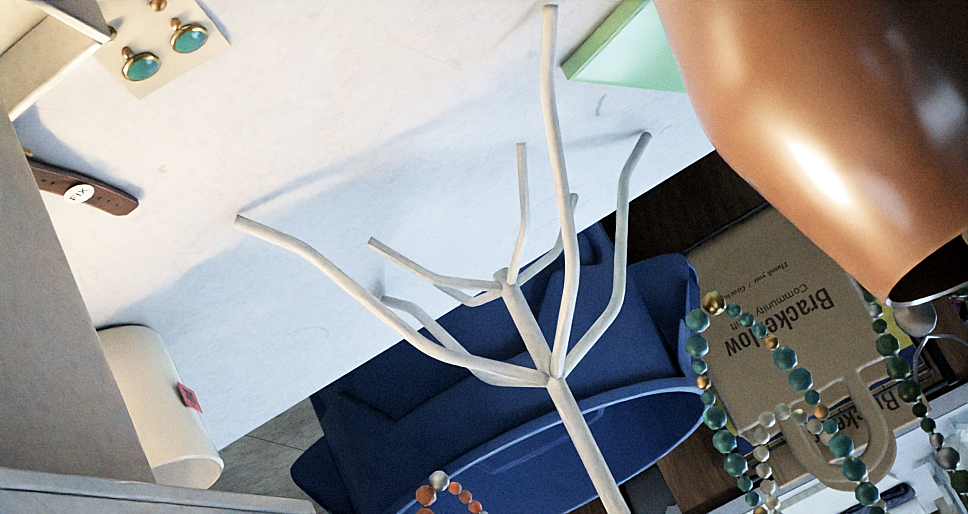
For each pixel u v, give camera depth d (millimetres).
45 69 328
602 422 2580
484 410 2062
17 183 297
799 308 2620
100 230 779
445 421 2083
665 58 841
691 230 3151
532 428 2028
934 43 458
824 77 472
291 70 714
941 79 459
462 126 836
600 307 2136
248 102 724
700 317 773
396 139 818
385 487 2164
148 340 894
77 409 274
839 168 481
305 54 706
